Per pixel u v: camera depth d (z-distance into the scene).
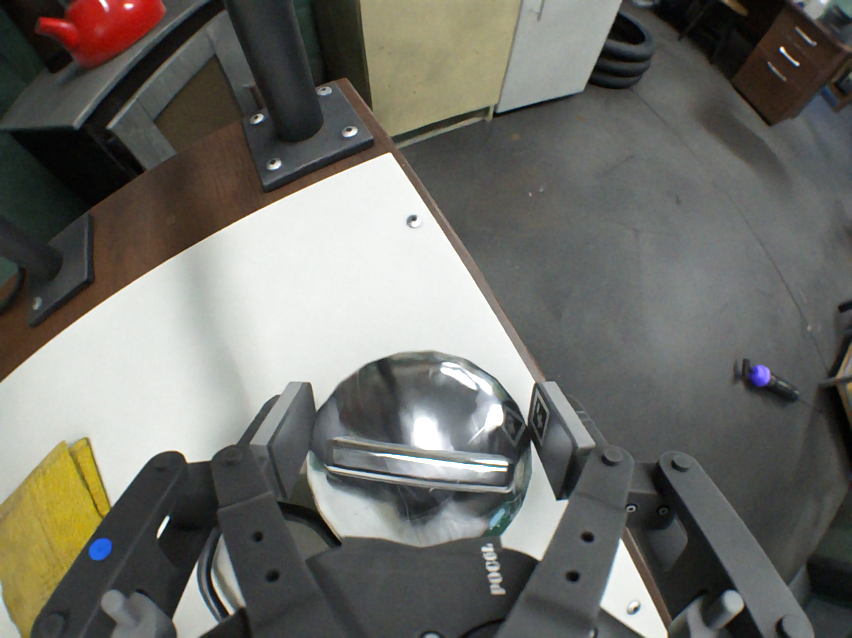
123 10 0.309
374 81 0.806
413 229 0.171
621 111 1.276
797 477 0.767
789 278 1.033
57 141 0.381
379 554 0.054
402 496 0.100
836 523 0.649
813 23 0.754
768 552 0.685
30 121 0.323
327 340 0.152
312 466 0.108
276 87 0.145
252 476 0.069
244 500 0.062
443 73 0.881
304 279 0.162
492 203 1.079
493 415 0.110
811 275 1.046
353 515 0.099
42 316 0.148
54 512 0.104
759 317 0.971
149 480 0.062
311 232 0.170
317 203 0.176
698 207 1.117
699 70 1.506
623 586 0.116
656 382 0.897
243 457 0.075
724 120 1.343
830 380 0.823
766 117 1.369
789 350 0.928
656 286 0.998
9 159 0.444
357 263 0.165
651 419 0.862
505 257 1.016
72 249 0.160
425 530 0.097
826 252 1.099
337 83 0.212
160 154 0.489
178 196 0.181
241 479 0.068
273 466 0.084
